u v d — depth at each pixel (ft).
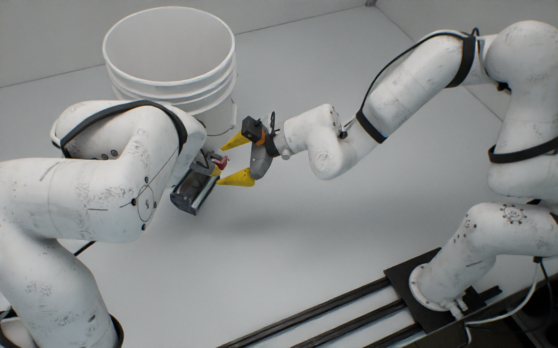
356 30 5.137
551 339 5.087
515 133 2.085
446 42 2.097
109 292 3.108
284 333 2.970
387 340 2.905
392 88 2.282
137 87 2.771
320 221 3.522
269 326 2.926
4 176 1.236
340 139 2.833
